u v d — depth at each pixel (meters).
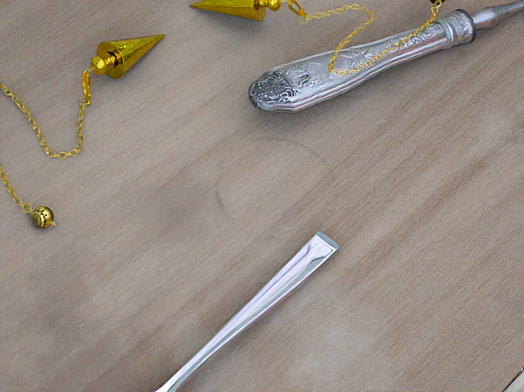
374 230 0.648
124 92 0.677
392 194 0.662
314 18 0.720
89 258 0.621
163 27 0.704
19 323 0.598
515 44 0.728
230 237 0.637
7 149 0.650
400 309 0.626
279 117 0.680
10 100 0.666
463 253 0.647
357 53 0.685
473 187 0.670
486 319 0.628
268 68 0.697
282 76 0.666
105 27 0.700
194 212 0.642
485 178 0.674
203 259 0.628
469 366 0.613
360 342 0.613
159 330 0.605
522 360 0.618
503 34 0.731
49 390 0.582
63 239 0.625
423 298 0.630
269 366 0.601
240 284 0.623
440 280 0.637
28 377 0.584
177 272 0.623
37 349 0.592
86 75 0.664
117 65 0.674
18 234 0.624
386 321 0.621
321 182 0.661
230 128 0.672
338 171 0.666
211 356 0.587
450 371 0.610
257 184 0.655
